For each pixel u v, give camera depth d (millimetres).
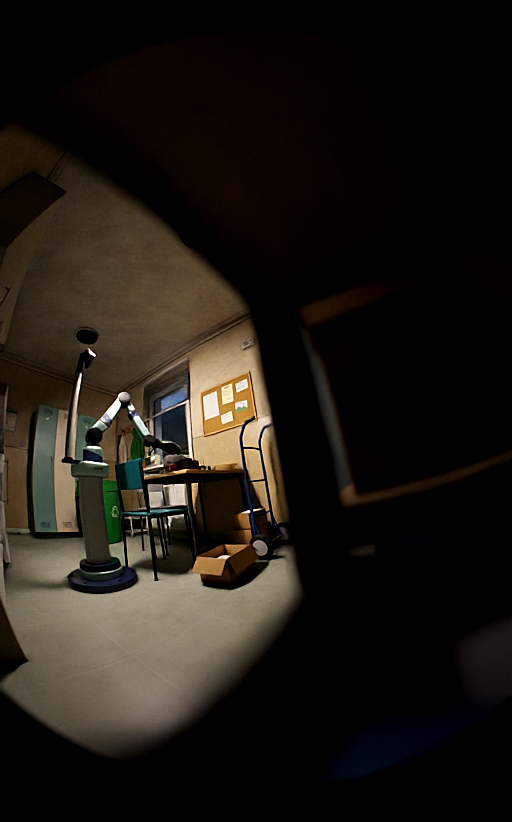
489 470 132
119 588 858
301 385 218
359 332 282
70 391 2991
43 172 387
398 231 164
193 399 2784
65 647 259
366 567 105
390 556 101
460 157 56
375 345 272
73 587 733
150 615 646
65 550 1434
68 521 2060
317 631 74
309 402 210
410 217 145
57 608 476
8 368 1978
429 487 162
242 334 2628
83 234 1184
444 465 200
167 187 110
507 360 169
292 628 61
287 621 60
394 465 232
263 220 158
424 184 103
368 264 205
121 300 2058
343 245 188
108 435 3495
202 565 1067
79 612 518
